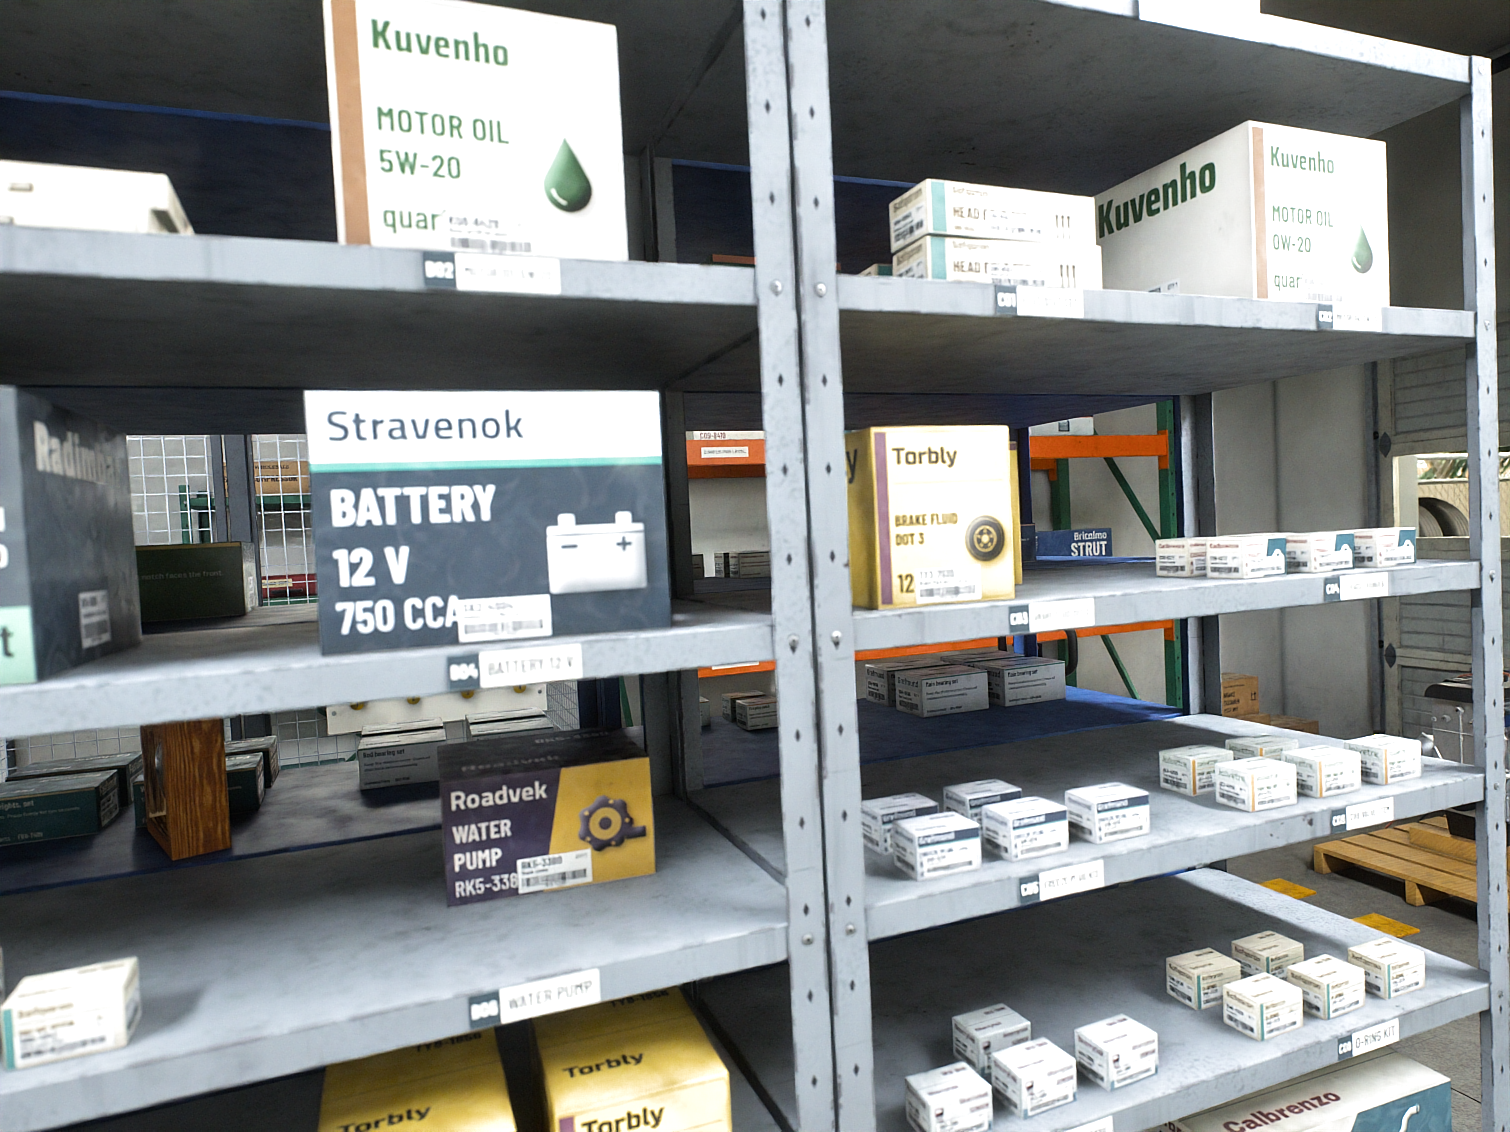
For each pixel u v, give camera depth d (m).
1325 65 1.067
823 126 0.820
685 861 0.993
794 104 0.810
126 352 0.861
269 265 0.668
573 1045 0.888
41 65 0.933
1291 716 5.977
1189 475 1.576
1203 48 1.014
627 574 0.789
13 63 0.927
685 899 0.889
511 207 0.755
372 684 0.697
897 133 1.196
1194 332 1.018
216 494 2.626
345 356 0.926
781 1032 1.140
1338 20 4.518
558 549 0.770
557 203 0.768
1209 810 1.076
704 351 0.990
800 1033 0.826
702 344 0.953
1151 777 1.221
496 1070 0.852
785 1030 1.144
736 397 1.338
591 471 0.778
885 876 0.922
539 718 1.513
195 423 1.333
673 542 1.218
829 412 0.826
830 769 0.832
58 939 0.867
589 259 0.751
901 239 0.936
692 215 1.465
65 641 0.701
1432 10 4.469
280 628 1.025
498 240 0.751
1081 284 0.957
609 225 0.785
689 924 0.831
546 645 0.743
